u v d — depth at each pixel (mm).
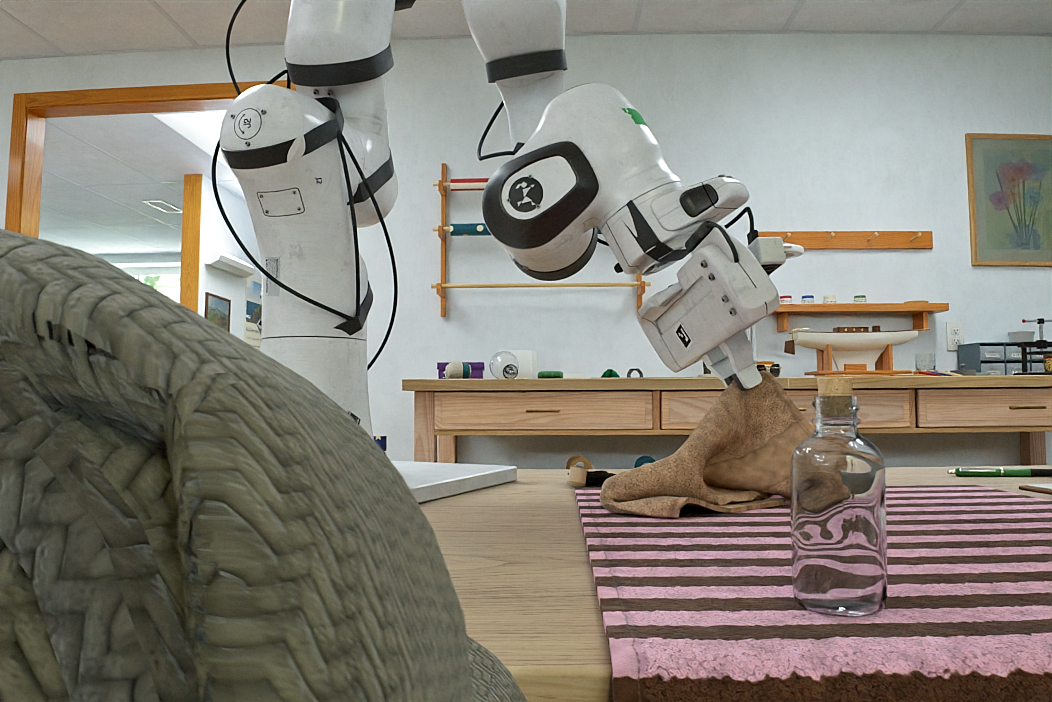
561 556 447
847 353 2650
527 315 2914
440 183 2860
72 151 4304
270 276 705
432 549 90
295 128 675
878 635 275
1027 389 2222
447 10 2779
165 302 63
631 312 2897
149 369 55
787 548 443
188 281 4748
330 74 767
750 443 642
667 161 2930
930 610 309
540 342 2905
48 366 56
